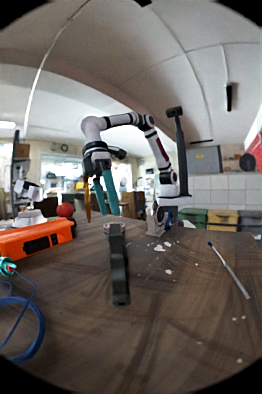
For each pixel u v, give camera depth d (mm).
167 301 89
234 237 198
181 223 573
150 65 1367
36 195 332
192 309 71
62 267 144
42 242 180
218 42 489
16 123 2248
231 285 83
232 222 983
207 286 97
